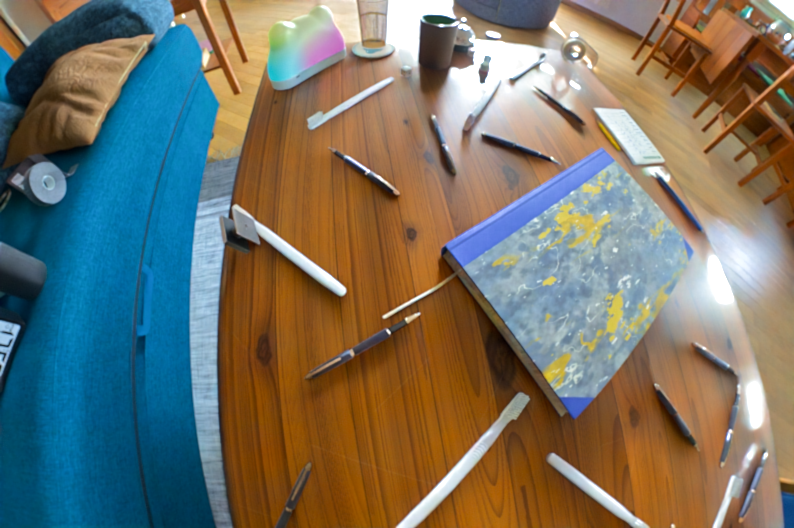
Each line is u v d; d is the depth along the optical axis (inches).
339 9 62.02
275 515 7.39
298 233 12.08
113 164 15.64
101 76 14.81
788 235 38.41
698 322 10.89
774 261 34.39
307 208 12.64
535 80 18.51
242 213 11.23
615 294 10.36
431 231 12.37
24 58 13.04
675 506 7.13
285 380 9.55
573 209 12.07
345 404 9.33
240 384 9.33
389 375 9.84
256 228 11.88
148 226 20.51
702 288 11.74
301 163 13.78
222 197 33.50
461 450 8.77
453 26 15.01
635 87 54.32
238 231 10.26
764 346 26.82
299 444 8.61
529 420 9.22
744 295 30.71
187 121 30.00
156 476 13.92
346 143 14.45
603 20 78.49
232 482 7.73
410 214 12.69
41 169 10.89
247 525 7.08
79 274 11.81
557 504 7.78
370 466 8.45
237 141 38.22
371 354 10.13
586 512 7.53
